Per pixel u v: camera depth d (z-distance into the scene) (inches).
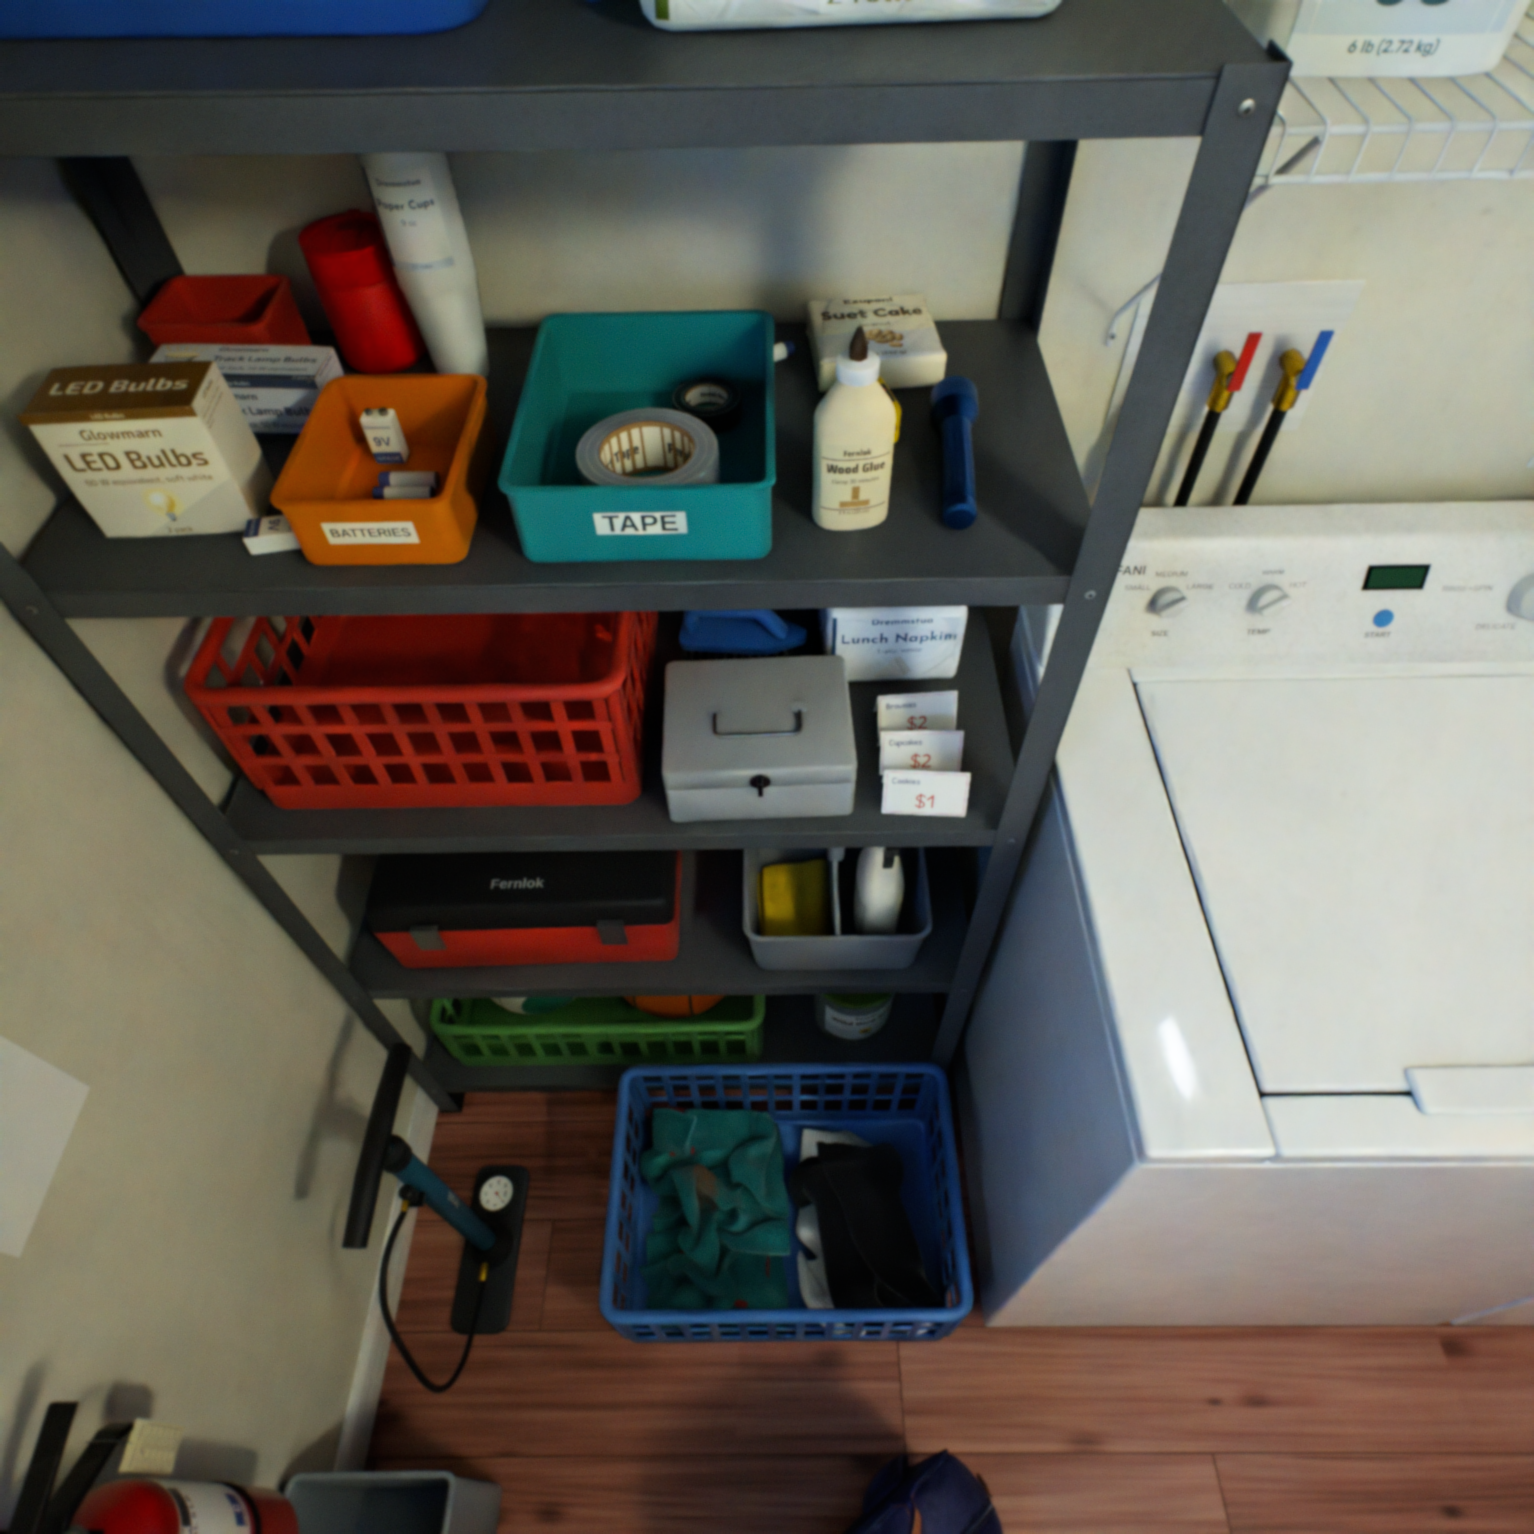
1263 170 35.94
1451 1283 49.04
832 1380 59.17
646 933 51.45
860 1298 58.63
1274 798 40.41
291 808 42.77
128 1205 37.69
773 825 42.05
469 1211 57.38
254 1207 46.49
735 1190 62.81
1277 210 37.03
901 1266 60.41
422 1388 59.27
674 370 36.51
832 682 42.34
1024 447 34.63
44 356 33.98
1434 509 42.85
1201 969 36.01
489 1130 68.47
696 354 36.01
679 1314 52.76
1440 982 35.41
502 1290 61.97
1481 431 44.58
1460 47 25.16
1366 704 43.40
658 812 42.56
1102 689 44.39
